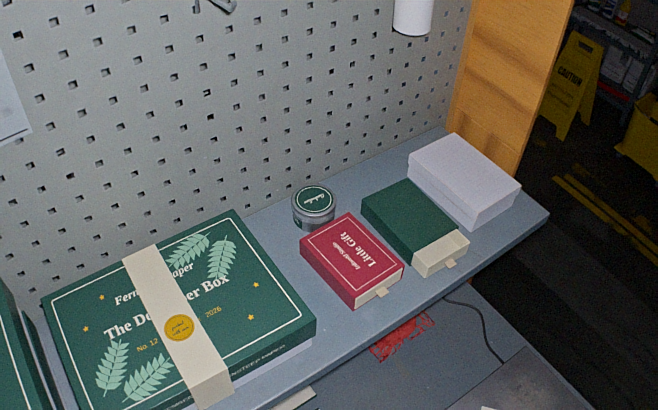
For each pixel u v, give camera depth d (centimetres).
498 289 222.7
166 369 56.1
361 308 70.9
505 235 80.4
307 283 73.5
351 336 67.9
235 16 57.5
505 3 78.5
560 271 229.7
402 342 103.9
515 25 78.9
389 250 73.6
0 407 44.1
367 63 76.1
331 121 79.7
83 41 48.2
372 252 73.2
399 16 65.0
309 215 76.7
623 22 304.7
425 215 78.3
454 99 97.7
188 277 64.8
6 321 50.8
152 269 65.4
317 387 98.7
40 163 53.7
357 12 68.2
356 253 73.0
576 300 218.6
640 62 302.6
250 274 65.4
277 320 61.0
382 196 80.7
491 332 107.5
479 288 223.0
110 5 47.5
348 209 83.3
